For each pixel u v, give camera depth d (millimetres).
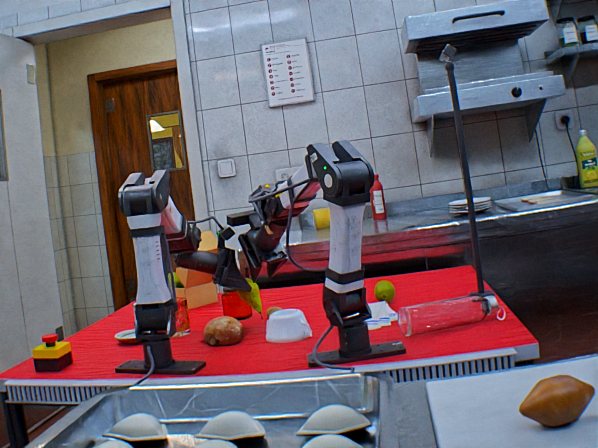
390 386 562
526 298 2084
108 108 4964
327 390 610
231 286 1579
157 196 1331
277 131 2992
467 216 2269
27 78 3303
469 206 1550
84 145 4896
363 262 2229
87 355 1463
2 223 2881
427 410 577
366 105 2921
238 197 3002
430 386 605
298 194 1305
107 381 1243
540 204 2100
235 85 3050
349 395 605
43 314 3078
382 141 2894
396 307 1582
